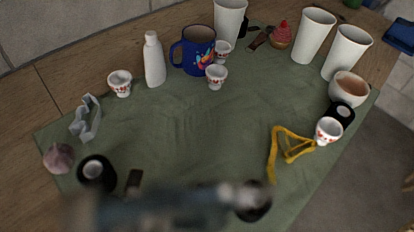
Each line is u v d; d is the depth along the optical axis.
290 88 0.568
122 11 0.685
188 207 0.135
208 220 0.164
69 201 0.124
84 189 0.134
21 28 0.507
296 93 0.559
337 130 0.444
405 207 1.268
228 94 0.541
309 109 0.527
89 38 0.653
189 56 0.528
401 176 1.410
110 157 0.417
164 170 0.409
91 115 0.475
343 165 1.448
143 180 0.394
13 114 0.462
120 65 0.584
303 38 0.578
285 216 0.370
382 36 0.777
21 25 0.503
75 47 0.622
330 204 1.277
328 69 0.575
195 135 0.461
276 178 0.413
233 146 0.450
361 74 0.632
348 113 0.464
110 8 0.651
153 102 0.509
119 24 0.706
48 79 0.536
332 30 0.780
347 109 0.467
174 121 0.480
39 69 0.557
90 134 0.427
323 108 0.533
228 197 0.139
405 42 0.747
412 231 0.935
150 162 0.417
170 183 0.122
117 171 0.401
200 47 0.502
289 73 0.606
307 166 0.432
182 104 0.511
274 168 0.426
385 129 1.667
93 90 0.522
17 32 0.505
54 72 0.553
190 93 0.535
